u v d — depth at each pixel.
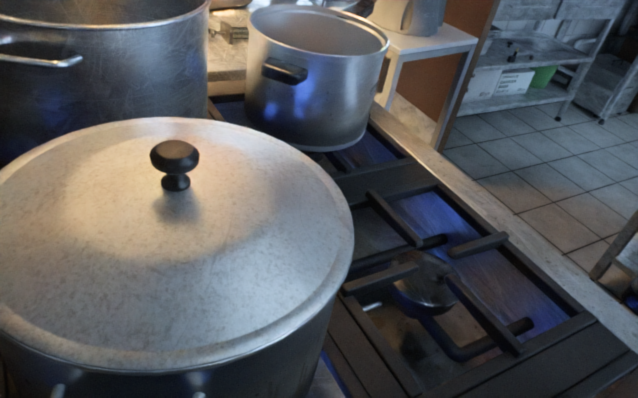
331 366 0.509
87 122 0.540
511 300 0.742
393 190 0.780
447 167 0.870
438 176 0.841
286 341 0.314
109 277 0.292
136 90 0.543
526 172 2.701
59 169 0.363
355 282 0.589
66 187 0.342
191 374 0.281
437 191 0.818
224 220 0.339
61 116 0.529
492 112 3.276
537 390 0.527
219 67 1.011
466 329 0.766
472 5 1.966
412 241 0.675
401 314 0.768
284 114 0.764
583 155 2.989
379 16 1.536
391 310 0.771
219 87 0.970
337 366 0.506
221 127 0.475
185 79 0.593
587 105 3.519
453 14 2.061
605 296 0.666
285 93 0.743
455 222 0.814
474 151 2.794
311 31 0.897
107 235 0.311
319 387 0.644
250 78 0.787
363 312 0.570
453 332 0.756
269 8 0.833
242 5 1.336
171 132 0.426
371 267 0.765
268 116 0.782
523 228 0.760
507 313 0.755
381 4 1.531
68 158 0.378
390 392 0.495
